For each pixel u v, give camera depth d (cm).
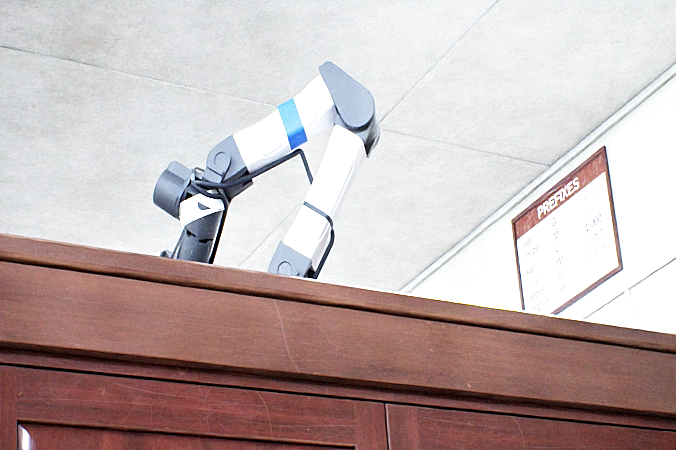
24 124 623.3
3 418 176.8
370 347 208.0
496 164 708.3
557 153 705.8
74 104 613.9
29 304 181.2
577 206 698.3
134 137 644.0
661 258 640.8
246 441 194.9
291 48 595.9
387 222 750.9
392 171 701.8
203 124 641.2
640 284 653.8
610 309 670.5
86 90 605.4
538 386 223.1
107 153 653.7
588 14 600.0
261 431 196.0
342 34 591.2
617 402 231.1
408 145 680.7
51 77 593.6
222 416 193.5
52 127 628.2
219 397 194.1
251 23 576.5
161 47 583.9
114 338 186.2
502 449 217.8
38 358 181.6
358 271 801.2
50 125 626.6
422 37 600.3
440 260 796.8
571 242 699.7
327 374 202.4
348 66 613.3
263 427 196.4
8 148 639.4
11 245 181.6
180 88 611.7
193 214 241.1
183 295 193.8
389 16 583.8
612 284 670.9
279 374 199.4
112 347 185.6
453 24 594.5
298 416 200.0
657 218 647.9
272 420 197.5
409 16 585.5
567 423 226.6
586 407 228.8
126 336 187.2
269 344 198.8
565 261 702.5
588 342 231.9
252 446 195.0
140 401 187.6
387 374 208.1
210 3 561.2
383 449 206.0
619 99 666.0
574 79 645.3
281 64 605.7
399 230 761.1
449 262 793.9
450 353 215.7
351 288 208.4
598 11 598.9
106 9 556.5
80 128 631.7
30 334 180.0
